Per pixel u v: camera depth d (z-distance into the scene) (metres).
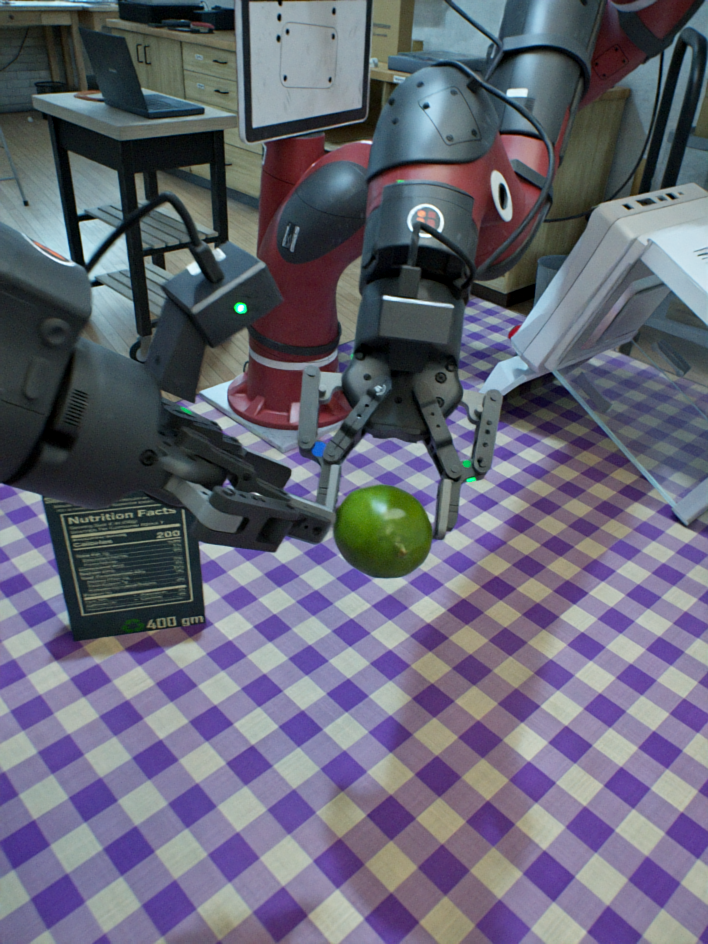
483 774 0.687
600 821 0.655
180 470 0.358
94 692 0.743
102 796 0.653
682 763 0.706
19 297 0.294
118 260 3.984
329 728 0.721
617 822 0.655
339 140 4.291
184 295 0.356
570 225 3.701
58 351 0.312
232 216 4.722
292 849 0.622
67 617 0.823
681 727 0.740
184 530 0.749
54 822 0.632
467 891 0.601
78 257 3.169
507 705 0.752
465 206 0.502
